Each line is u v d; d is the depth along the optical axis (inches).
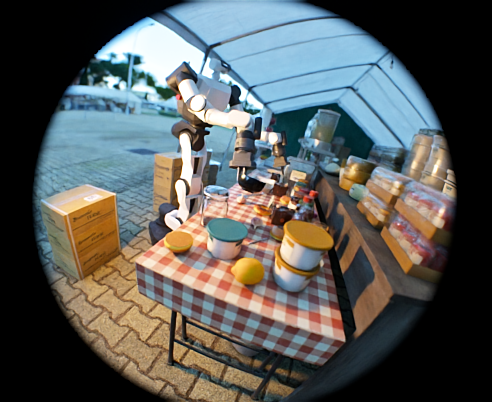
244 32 70.15
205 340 39.31
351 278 21.45
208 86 39.62
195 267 21.36
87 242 44.05
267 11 56.27
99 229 47.27
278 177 61.93
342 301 58.28
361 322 16.18
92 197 45.45
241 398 29.48
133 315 40.26
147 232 70.45
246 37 74.49
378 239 22.28
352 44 85.33
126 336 35.43
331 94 219.15
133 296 44.83
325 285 22.96
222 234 22.64
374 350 16.74
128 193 96.39
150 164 152.76
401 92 117.25
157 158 76.42
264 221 35.99
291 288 20.61
